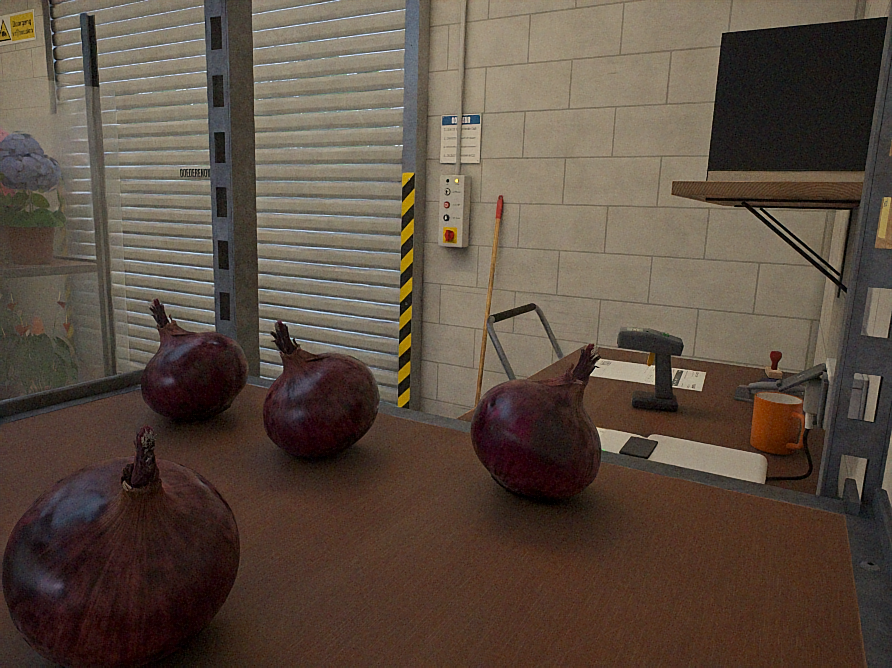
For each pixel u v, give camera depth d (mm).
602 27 2579
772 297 2419
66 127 4400
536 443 325
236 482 367
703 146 2460
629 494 368
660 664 229
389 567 285
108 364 2105
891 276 351
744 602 267
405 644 235
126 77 3951
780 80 1269
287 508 337
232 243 600
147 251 4097
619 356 1872
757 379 1653
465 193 2926
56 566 196
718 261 2494
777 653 237
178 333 457
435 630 243
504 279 2956
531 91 2763
